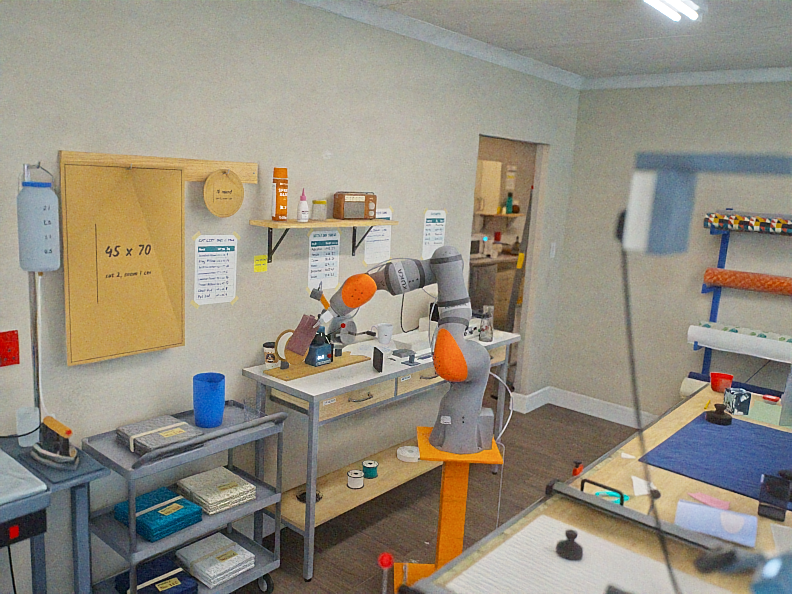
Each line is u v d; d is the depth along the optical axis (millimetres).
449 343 2628
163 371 2717
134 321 2507
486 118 4205
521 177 8971
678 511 1871
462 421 2656
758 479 2182
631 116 4874
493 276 7771
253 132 2865
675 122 4679
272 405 3206
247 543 2971
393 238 3697
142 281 2506
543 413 5285
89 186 2296
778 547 1780
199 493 2656
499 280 7969
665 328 4872
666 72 4574
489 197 7889
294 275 3179
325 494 3236
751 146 4384
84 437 2503
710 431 2598
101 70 2331
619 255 5040
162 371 2713
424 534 3394
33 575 2319
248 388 3075
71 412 2449
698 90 4560
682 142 4662
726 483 2138
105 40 2325
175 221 2571
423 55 3640
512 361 5934
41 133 2215
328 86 3150
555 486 1910
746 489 2103
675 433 2555
